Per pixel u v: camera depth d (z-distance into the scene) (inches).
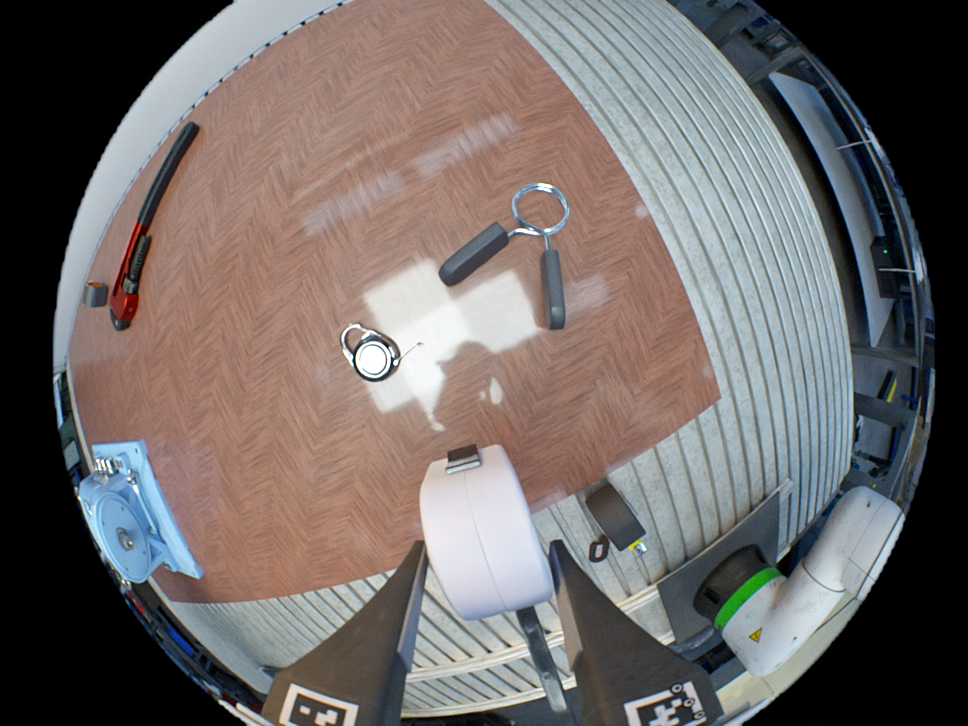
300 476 13.91
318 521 14.23
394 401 13.77
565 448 14.42
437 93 12.26
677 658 2.04
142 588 24.45
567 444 14.41
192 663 20.65
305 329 13.20
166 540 13.10
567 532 15.58
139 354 12.48
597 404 14.28
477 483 4.17
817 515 17.30
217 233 12.27
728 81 12.74
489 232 11.85
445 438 14.07
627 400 14.35
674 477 15.11
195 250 12.24
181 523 13.86
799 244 14.17
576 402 14.21
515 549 3.52
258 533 14.17
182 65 5.21
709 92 12.79
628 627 2.69
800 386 15.21
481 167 12.86
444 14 11.44
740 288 14.37
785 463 15.80
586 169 13.09
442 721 54.02
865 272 40.48
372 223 12.88
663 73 12.58
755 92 43.29
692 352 14.31
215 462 13.57
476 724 49.31
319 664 1.99
